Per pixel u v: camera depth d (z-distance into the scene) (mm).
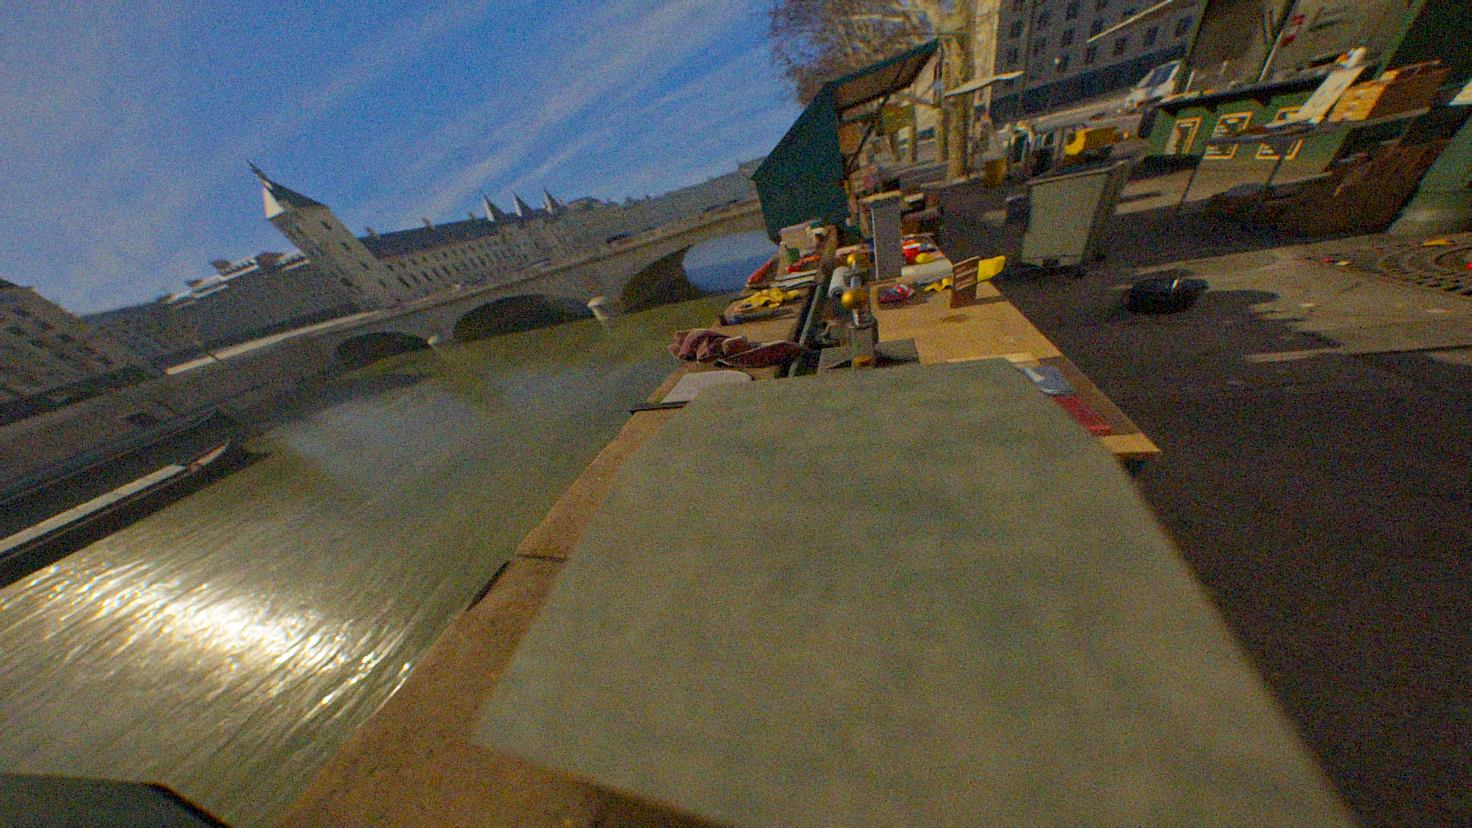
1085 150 7694
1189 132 5377
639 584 285
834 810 172
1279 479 1293
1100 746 164
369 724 482
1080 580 210
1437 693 815
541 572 635
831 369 917
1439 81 2414
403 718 478
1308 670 891
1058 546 226
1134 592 200
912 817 164
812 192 3267
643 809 403
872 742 185
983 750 173
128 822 366
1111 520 228
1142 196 4768
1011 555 229
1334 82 2846
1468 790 708
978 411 350
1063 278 3180
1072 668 185
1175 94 5587
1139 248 3340
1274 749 151
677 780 195
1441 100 2512
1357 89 2659
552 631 276
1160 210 4112
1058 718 174
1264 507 1227
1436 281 1979
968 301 1374
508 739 231
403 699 501
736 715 208
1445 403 1385
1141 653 182
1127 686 175
